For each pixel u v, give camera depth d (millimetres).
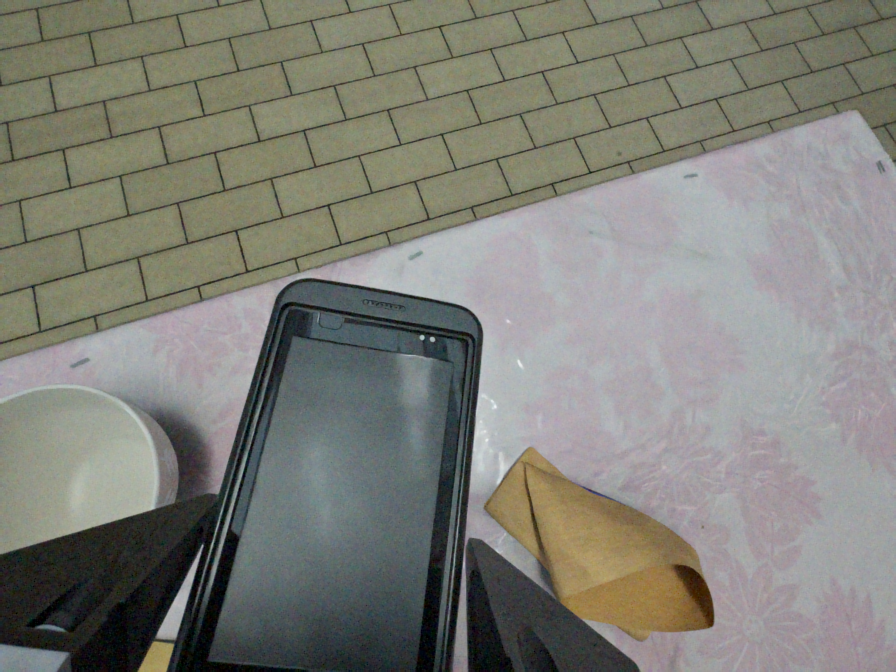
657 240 400
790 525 347
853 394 377
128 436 313
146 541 109
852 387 379
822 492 355
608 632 319
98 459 313
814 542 345
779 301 394
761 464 357
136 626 97
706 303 388
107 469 313
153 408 334
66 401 277
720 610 328
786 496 352
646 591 312
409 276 375
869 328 394
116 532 110
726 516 345
